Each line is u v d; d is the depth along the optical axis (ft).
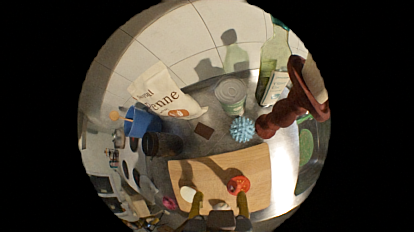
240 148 0.800
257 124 0.751
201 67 0.792
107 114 1.264
